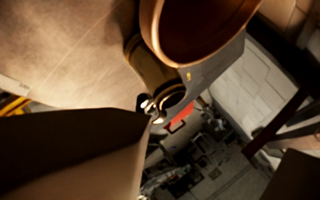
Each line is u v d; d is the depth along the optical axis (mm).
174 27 384
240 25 403
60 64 341
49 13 249
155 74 381
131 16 370
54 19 264
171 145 6476
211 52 406
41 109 1598
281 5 582
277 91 1213
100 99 514
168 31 369
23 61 274
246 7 386
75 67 374
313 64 651
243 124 3701
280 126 709
